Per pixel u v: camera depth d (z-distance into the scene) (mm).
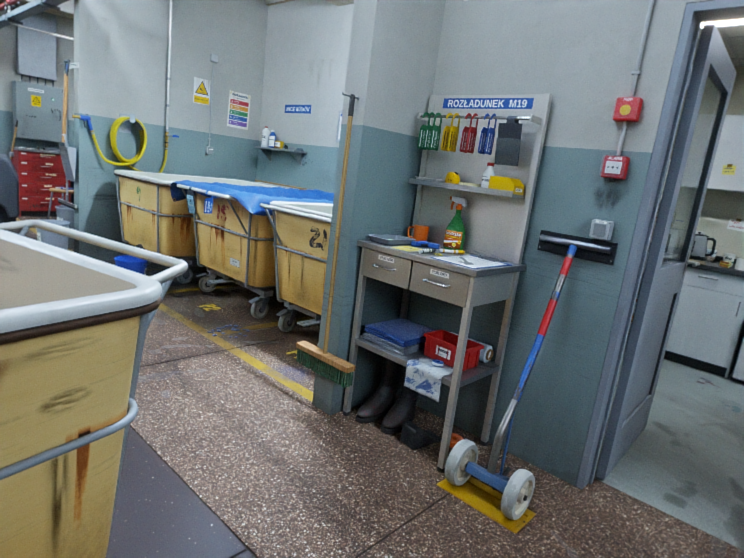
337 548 1734
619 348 2176
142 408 2488
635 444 2751
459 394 2680
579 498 2195
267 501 1927
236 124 6172
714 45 2020
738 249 4365
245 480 2035
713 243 4295
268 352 3405
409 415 2617
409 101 2545
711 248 4498
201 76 5719
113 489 1170
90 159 5083
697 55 1982
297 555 1681
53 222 5166
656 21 1936
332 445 2369
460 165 2538
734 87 4306
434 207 2665
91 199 5175
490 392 2489
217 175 6143
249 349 3416
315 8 5560
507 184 2234
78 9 4735
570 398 2269
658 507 2201
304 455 2260
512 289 2370
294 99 5913
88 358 1003
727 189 4142
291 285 3593
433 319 2764
